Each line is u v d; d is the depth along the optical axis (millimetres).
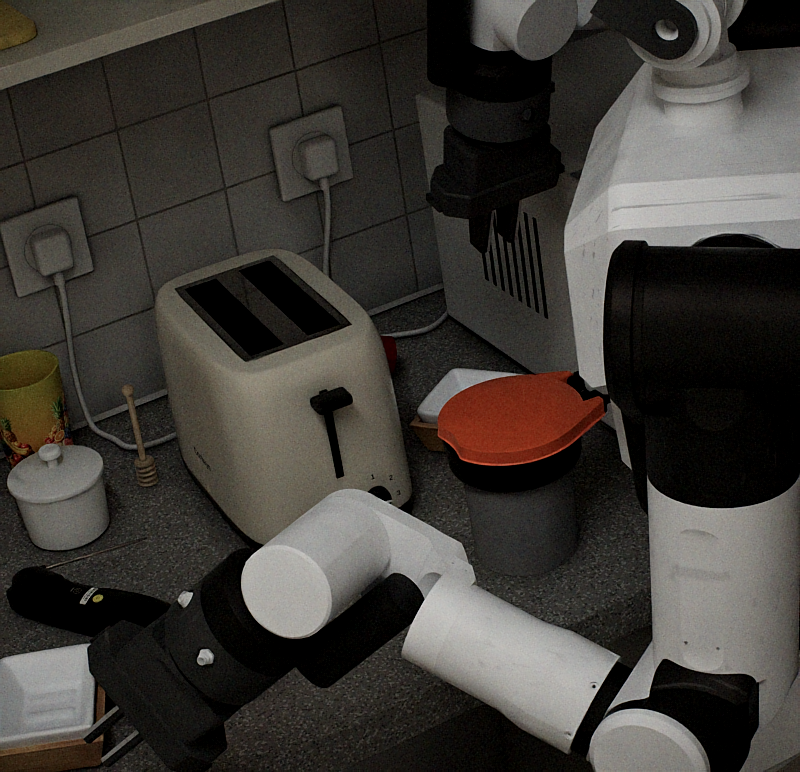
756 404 1096
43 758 1582
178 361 1856
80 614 1762
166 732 1404
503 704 1286
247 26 2008
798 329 1067
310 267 1904
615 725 1210
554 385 1741
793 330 1068
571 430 1683
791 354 1070
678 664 1193
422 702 1632
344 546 1308
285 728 1613
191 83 2003
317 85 2073
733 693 1175
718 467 1114
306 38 2046
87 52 1598
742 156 1220
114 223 2021
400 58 2109
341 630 1337
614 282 1095
